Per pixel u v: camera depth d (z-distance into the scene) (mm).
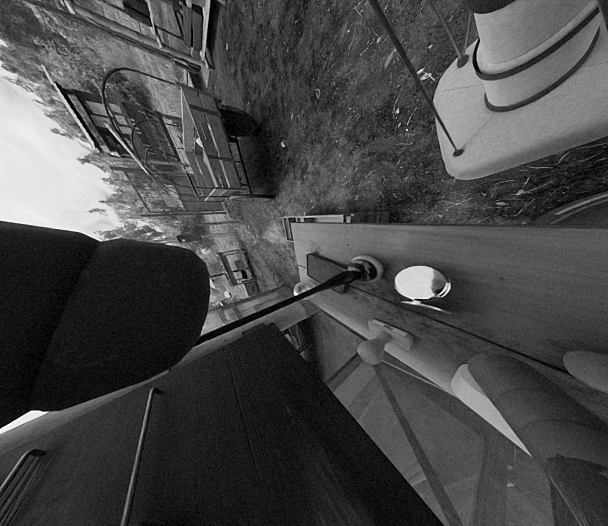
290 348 263
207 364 242
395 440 1130
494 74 335
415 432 1204
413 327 199
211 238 12022
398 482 128
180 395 201
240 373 225
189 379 221
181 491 130
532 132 449
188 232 11104
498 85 374
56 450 157
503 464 864
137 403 194
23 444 163
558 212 423
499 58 313
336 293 306
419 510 116
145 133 3204
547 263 101
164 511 121
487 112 493
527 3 225
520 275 112
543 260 102
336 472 135
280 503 122
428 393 1214
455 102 533
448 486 1367
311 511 118
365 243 206
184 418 177
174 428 169
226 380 216
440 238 140
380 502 120
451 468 1444
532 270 107
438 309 135
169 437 162
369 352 184
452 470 1408
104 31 2717
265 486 130
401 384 1487
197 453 150
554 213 445
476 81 486
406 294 151
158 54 3128
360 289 254
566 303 102
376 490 125
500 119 480
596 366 95
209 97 1228
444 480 1449
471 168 571
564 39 277
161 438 162
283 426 166
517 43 280
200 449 153
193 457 148
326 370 3344
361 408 1557
